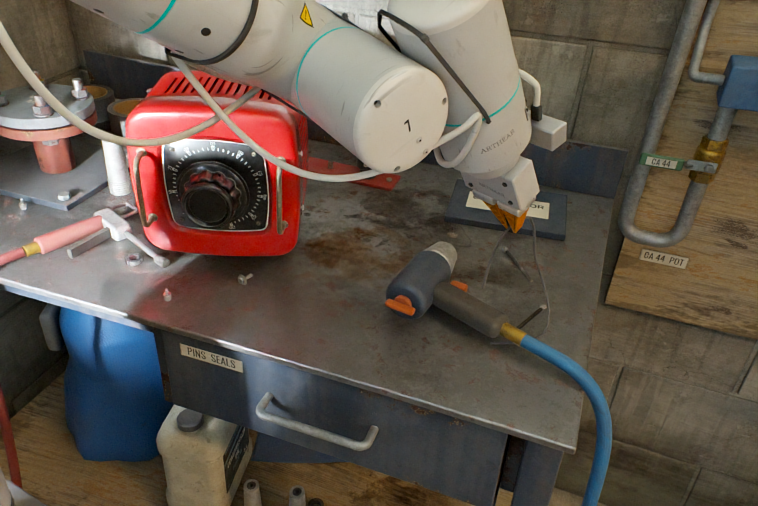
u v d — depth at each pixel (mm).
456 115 643
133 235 1088
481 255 1116
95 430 1464
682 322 1441
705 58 1148
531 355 918
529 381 876
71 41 1602
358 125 575
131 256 1055
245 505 1358
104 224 1101
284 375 923
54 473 1472
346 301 996
